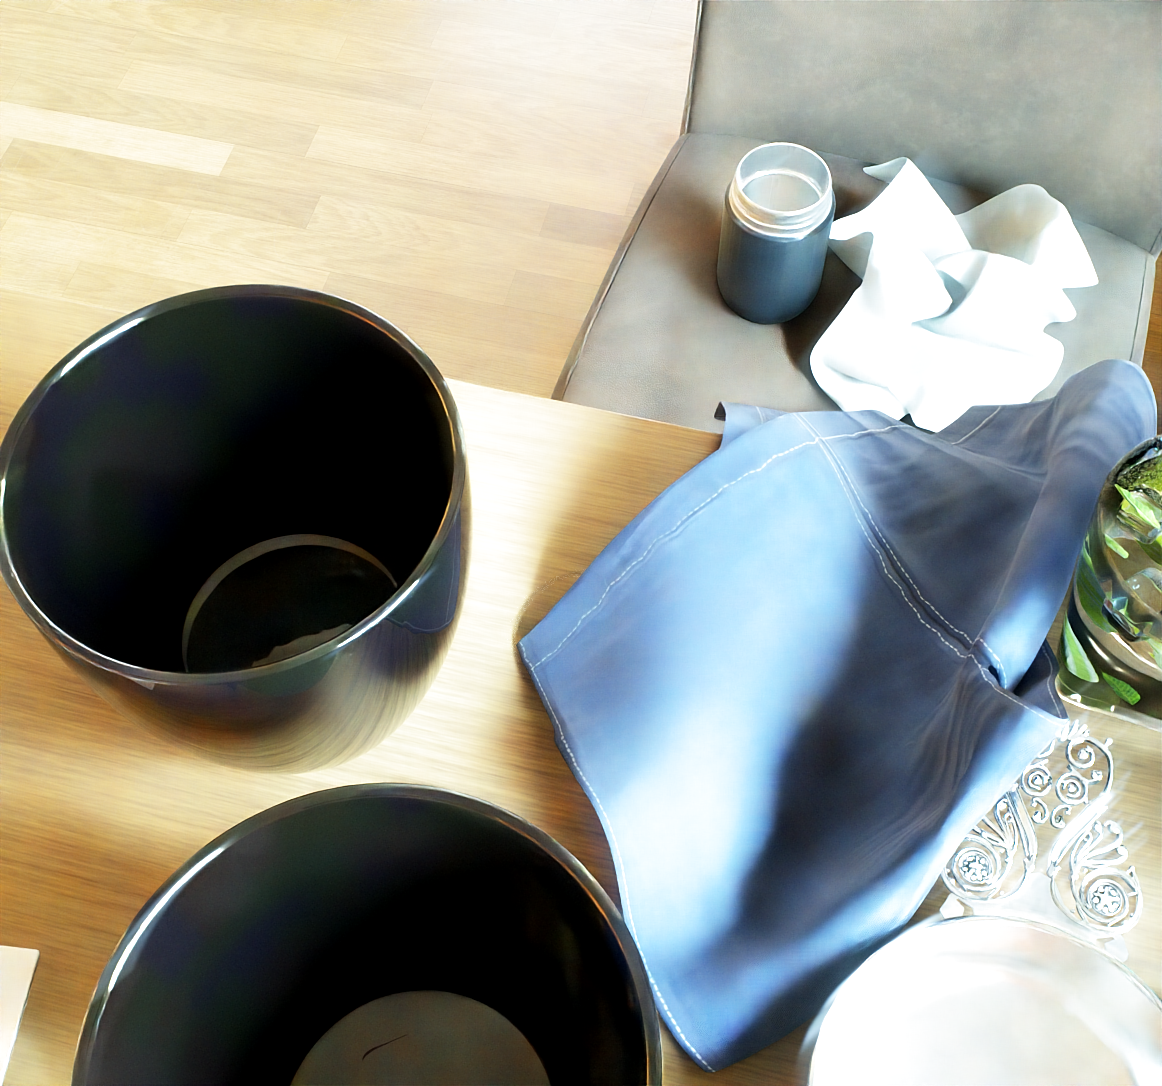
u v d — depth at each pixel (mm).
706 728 516
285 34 2296
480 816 402
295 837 413
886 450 613
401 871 450
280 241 2083
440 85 2235
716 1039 481
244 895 424
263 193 2129
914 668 559
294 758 490
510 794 543
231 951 438
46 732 558
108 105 2223
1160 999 462
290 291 493
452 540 452
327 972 481
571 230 2086
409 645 459
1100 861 481
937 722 525
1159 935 514
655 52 2265
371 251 2071
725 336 1110
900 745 540
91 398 496
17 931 520
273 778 548
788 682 537
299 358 521
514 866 423
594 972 429
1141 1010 471
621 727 519
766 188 1086
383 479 558
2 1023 493
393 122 2197
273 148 2174
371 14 2317
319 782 547
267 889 430
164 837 537
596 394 1090
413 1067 487
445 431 471
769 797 529
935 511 596
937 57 1116
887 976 499
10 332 655
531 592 586
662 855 500
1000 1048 495
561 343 1985
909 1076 490
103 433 510
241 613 573
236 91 2235
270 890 432
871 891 477
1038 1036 496
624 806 496
